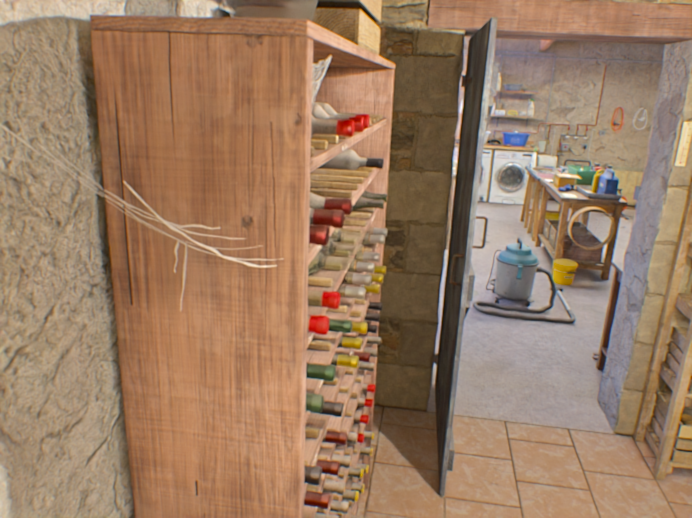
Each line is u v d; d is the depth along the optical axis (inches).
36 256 27.55
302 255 30.82
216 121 29.38
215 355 33.57
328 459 52.18
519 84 341.24
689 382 98.49
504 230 283.23
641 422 113.03
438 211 109.26
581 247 206.07
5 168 25.39
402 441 111.60
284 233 30.60
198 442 35.67
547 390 133.02
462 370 140.81
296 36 27.54
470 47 103.39
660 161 105.46
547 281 209.76
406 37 101.05
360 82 78.16
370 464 104.39
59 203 28.85
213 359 33.67
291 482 35.42
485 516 92.80
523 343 157.33
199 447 35.77
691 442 100.69
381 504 94.55
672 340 109.32
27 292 27.20
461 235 92.92
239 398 34.19
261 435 34.73
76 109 29.95
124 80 29.52
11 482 26.86
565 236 224.86
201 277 32.19
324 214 37.65
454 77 101.73
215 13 46.59
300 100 28.37
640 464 107.52
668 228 103.35
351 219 69.41
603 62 338.78
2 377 26.46
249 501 36.41
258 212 30.48
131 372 34.91
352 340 58.96
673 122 101.10
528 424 119.53
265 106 28.74
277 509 36.23
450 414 91.60
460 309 86.05
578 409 125.51
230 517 37.06
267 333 32.57
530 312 178.75
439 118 104.16
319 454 52.83
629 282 116.12
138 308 33.47
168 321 33.40
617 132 349.02
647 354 110.94
